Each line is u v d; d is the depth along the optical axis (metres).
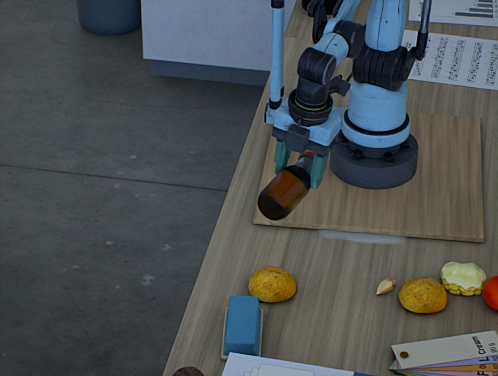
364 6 2.987
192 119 4.300
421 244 2.259
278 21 2.296
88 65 4.587
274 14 2.289
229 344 1.999
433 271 2.198
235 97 4.416
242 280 2.175
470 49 2.823
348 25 2.075
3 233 3.786
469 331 2.074
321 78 2.004
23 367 3.325
